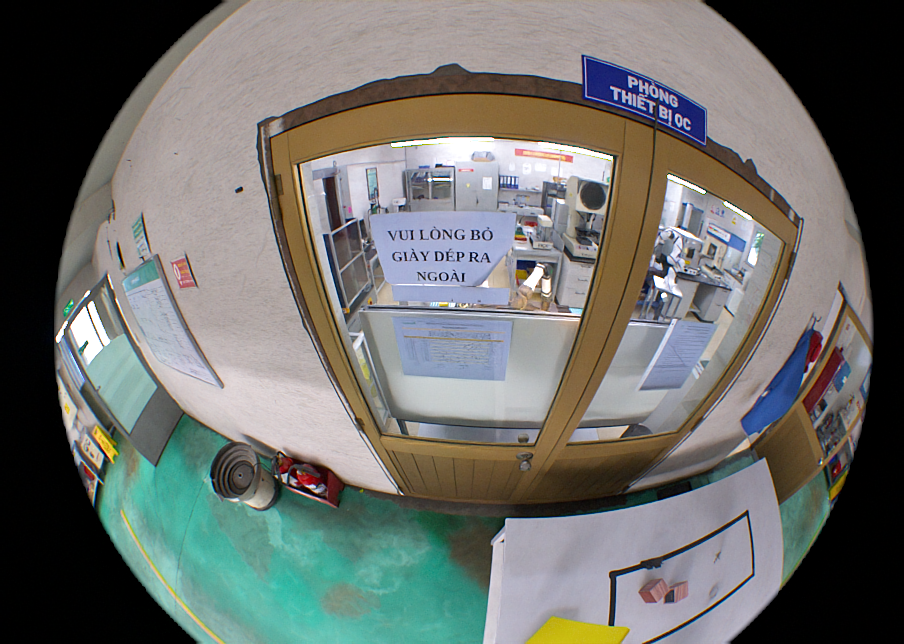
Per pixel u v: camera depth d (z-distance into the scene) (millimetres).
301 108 303
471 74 281
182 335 737
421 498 1549
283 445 1318
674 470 1220
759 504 451
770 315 450
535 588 570
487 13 182
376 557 1163
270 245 494
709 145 254
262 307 616
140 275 522
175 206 383
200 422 1731
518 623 453
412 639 683
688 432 893
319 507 1394
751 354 566
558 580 582
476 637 716
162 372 1225
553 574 607
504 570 644
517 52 239
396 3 158
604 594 485
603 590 501
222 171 356
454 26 208
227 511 1112
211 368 883
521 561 669
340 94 297
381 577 1048
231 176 370
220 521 1006
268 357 756
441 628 773
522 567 648
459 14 187
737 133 192
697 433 900
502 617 481
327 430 1029
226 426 1448
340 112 330
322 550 1127
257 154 349
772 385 628
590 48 203
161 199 348
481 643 674
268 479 1344
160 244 461
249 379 876
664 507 723
